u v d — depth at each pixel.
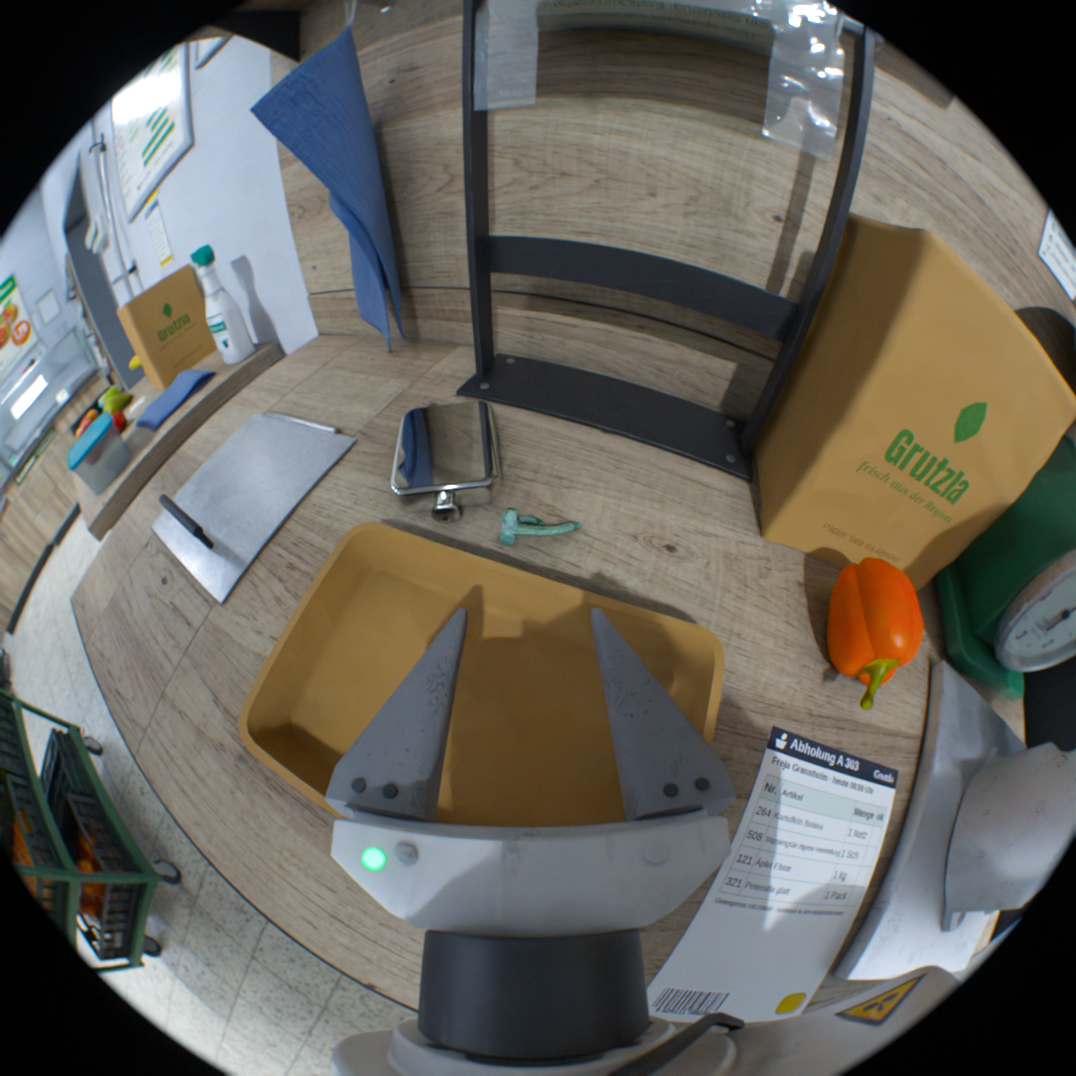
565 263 0.260
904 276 0.084
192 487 0.283
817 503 0.222
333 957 0.088
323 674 0.192
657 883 0.055
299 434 0.323
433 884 0.055
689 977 0.086
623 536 0.261
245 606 0.216
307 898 0.110
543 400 0.347
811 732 0.174
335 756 0.165
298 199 0.285
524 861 0.062
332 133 0.140
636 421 0.333
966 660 0.157
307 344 0.477
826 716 0.178
